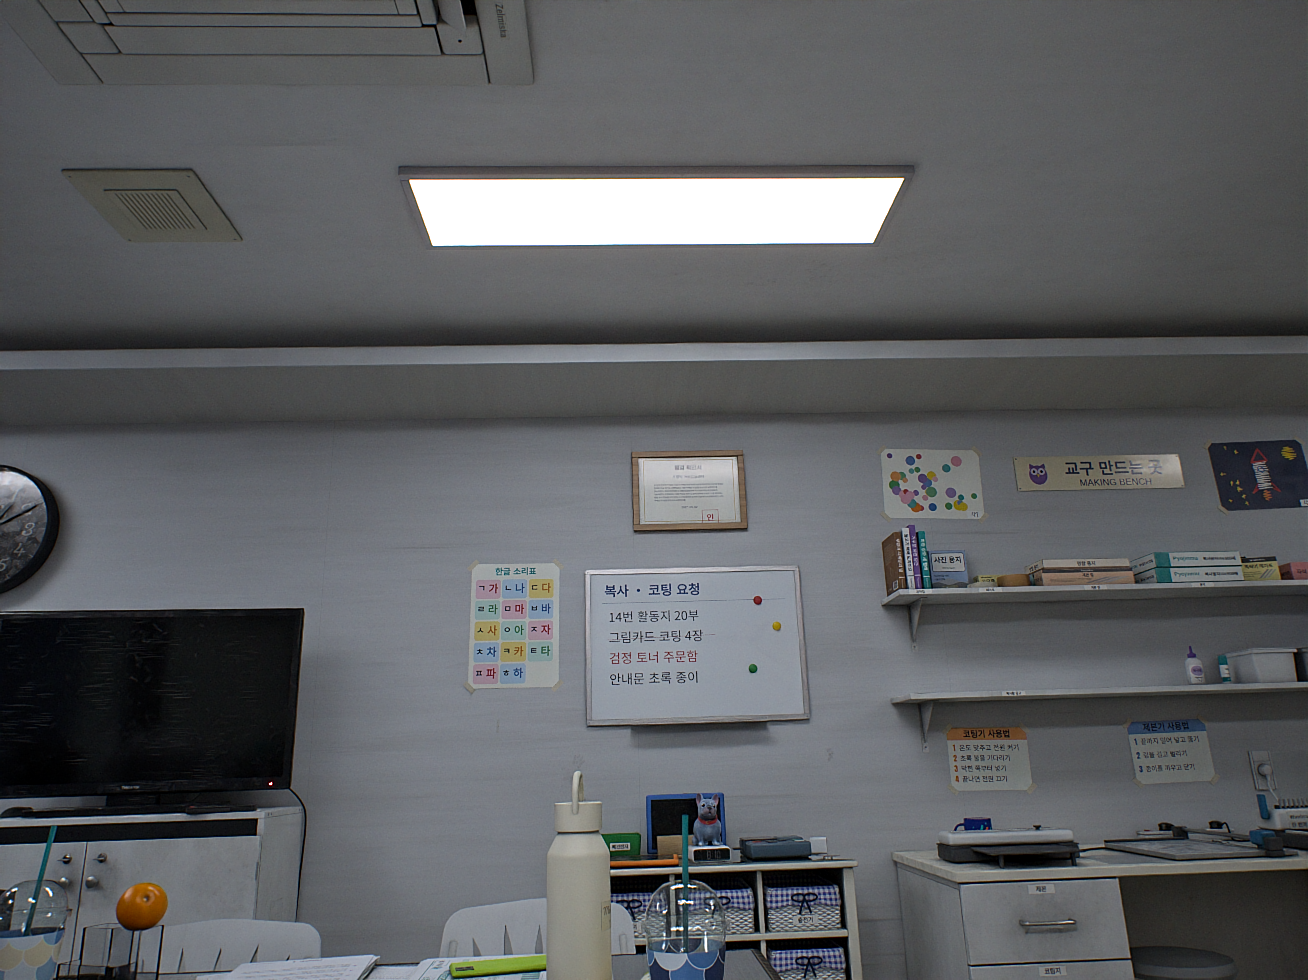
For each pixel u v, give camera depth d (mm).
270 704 2846
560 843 1248
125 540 3147
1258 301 2964
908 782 3020
